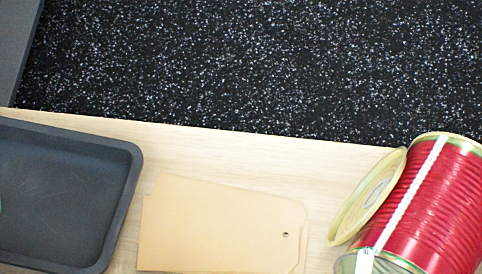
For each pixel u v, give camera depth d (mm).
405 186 773
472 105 1930
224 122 1922
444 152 780
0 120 876
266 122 1920
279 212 849
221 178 871
